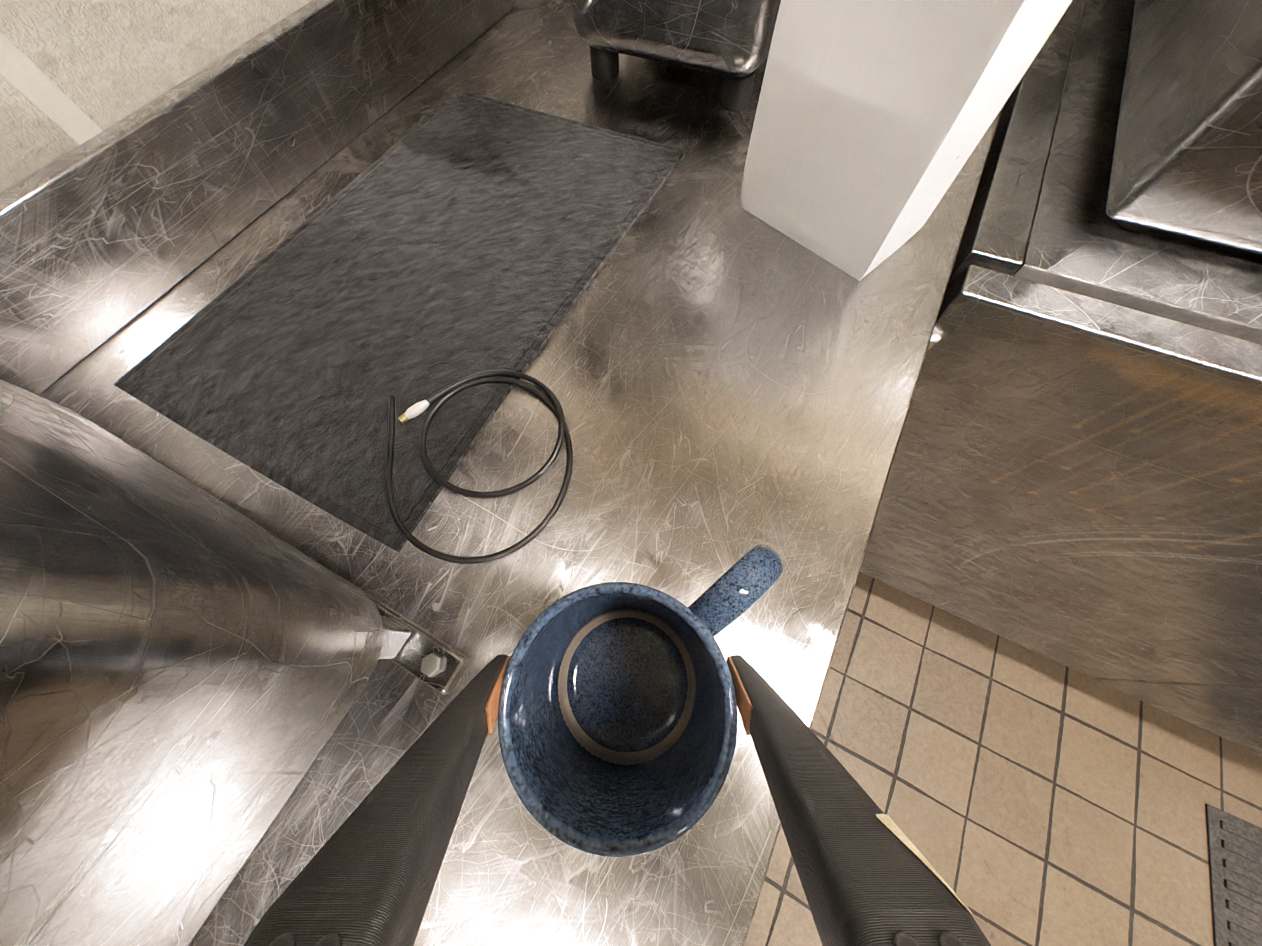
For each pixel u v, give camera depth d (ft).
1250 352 1.115
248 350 1.234
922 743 3.250
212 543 0.513
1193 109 1.061
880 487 0.997
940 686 3.396
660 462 1.048
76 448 0.598
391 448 1.066
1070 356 1.249
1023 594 2.448
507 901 0.728
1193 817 3.011
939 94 0.868
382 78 1.654
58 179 1.089
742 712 0.455
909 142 0.952
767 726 0.404
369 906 0.258
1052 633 2.668
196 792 0.446
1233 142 1.016
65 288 1.171
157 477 0.698
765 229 1.362
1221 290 1.180
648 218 1.408
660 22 1.448
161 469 0.780
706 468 1.036
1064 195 1.359
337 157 1.620
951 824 3.049
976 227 1.344
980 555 2.323
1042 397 1.395
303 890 0.265
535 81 1.777
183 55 1.242
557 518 1.001
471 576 0.955
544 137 1.592
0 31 0.987
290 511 1.038
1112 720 3.258
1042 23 0.842
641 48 1.545
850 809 0.320
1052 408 1.411
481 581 0.949
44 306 1.152
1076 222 1.309
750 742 0.805
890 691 3.397
